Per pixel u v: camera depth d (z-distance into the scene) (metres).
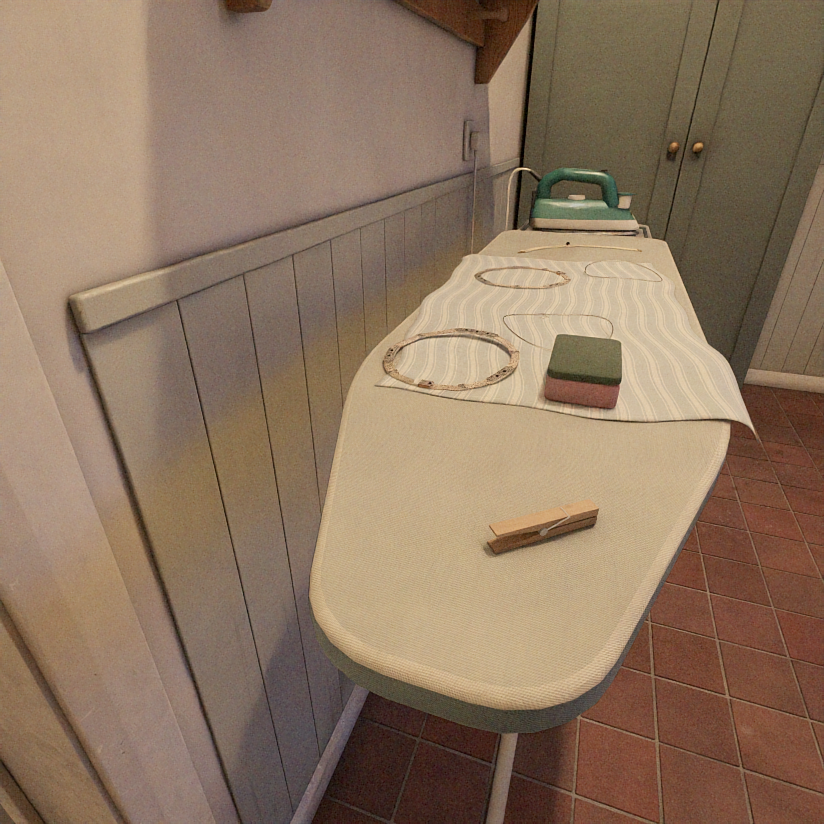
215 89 0.458
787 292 2.334
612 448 0.416
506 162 1.703
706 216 1.847
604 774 1.013
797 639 1.282
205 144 0.457
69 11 0.330
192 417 0.490
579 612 0.276
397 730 1.089
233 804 0.696
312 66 0.593
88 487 0.400
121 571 0.445
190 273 0.449
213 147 0.467
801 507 1.727
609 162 1.868
